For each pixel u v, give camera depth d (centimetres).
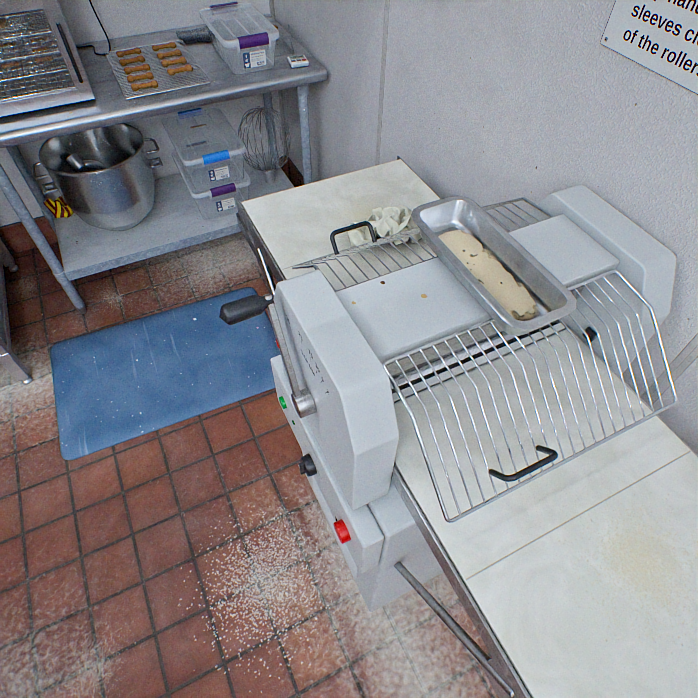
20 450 182.7
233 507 170.7
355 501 87.3
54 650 144.1
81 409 191.6
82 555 160.4
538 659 67.5
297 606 152.1
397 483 85.2
